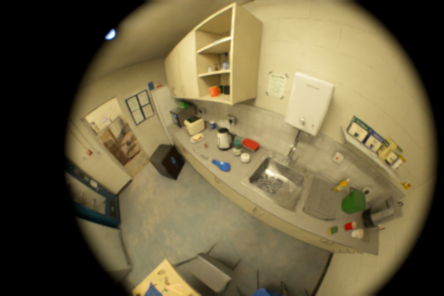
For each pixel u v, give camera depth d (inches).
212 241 41.24
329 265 22.91
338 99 17.65
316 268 25.63
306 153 35.17
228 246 40.43
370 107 11.67
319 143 29.47
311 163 36.07
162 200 52.24
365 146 14.57
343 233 17.83
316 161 34.05
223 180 33.57
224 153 42.46
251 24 10.77
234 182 33.40
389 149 8.66
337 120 21.32
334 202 27.29
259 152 44.06
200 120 49.16
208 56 22.82
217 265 17.79
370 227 13.70
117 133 85.00
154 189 56.36
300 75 15.69
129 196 42.49
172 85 39.43
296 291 16.49
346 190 29.78
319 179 34.13
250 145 42.96
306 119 21.75
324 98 15.73
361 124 13.26
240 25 9.74
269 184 40.30
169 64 28.39
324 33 7.42
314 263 28.68
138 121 46.73
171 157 60.39
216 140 48.29
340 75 13.10
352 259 14.10
